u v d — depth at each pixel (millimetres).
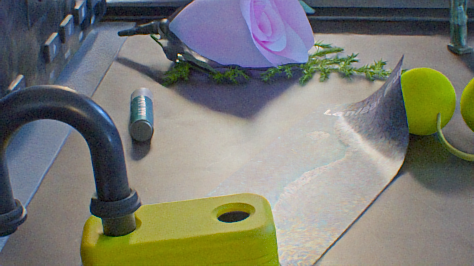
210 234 303
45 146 471
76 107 295
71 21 541
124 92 541
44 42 498
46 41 501
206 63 566
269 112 512
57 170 451
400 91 468
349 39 622
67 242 390
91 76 560
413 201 418
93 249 303
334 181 436
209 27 561
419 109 466
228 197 324
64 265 374
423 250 381
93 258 301
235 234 303
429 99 465
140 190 431
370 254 378
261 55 557
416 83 468
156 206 324
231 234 303
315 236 391
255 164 453
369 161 454
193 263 303
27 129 490
